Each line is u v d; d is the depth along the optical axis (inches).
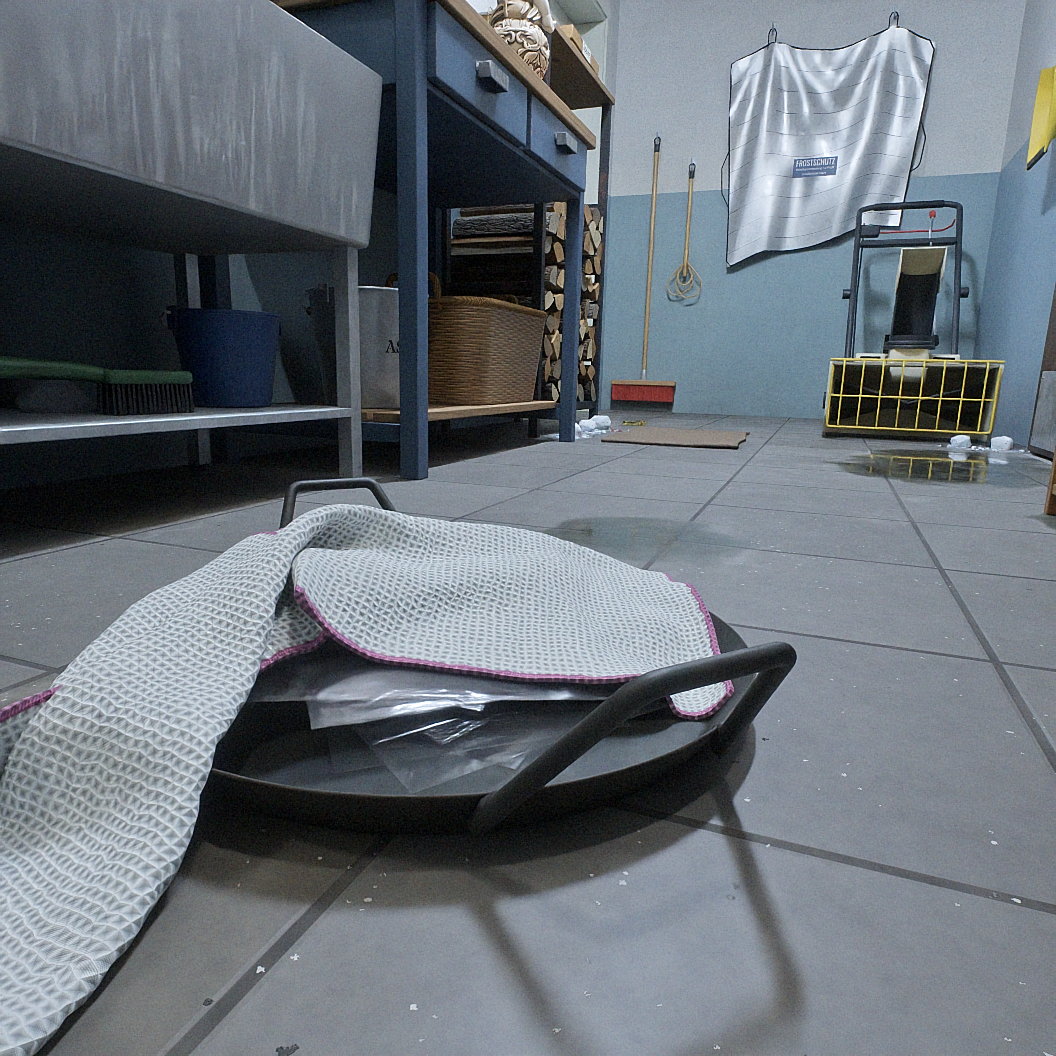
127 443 54.61
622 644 19.69
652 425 120.07
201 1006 9.49
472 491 50.32
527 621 19.33
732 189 150.19
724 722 14.17
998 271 126.37
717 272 154.81
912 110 135.26
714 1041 9.18
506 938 10.76
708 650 20.25
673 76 150.87
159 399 39.78
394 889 11.71
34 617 23.64
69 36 28.61
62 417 35.89
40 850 12.14
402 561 20.67
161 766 12.34
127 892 10.62
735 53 145.96
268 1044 8.99
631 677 17.15
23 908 10.89
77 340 50.18
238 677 14.53
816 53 138.83
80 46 29.07
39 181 32.97
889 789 14.93
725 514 44.23
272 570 16.65
